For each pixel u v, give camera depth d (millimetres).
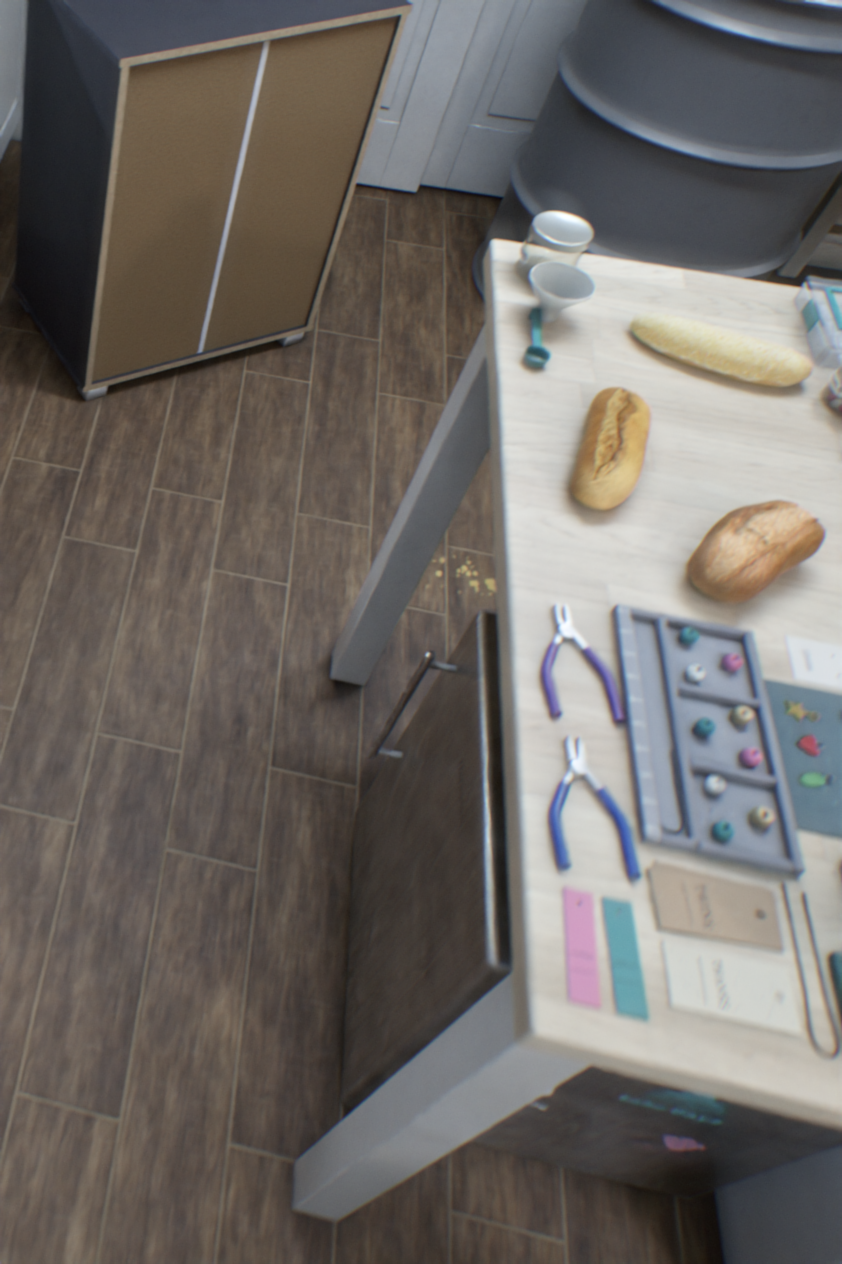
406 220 2992
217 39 1940
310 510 2322
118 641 2101
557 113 2439
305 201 2323
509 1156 1562
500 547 1114
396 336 2685
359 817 1799
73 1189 1523
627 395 1172
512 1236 1500
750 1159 1333
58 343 2541
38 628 2115
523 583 1064
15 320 2687
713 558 1032
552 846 894
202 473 2382
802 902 869
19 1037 1646
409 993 1350
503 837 1204
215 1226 1499
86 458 2401
